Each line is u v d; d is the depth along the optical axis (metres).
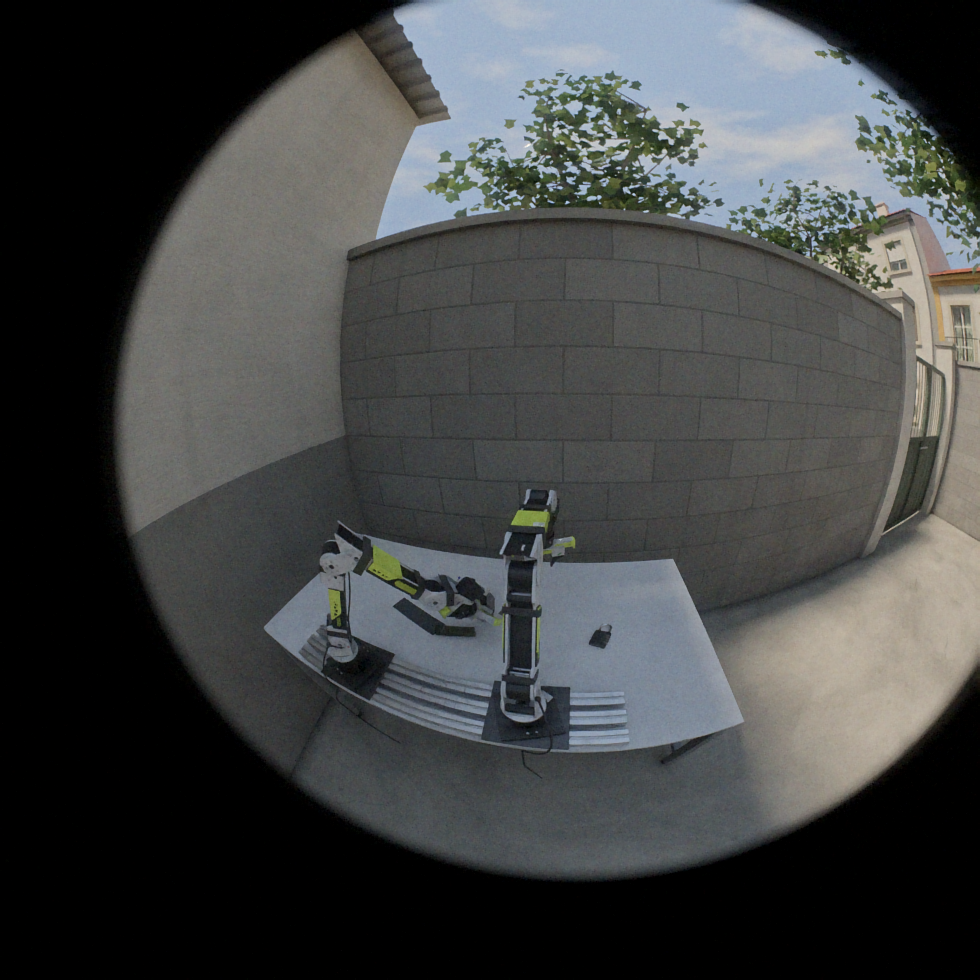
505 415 1.165
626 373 1.143
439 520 1.262
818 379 1.163
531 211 0.956
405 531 1.277
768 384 1.164
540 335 1.103
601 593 0.874
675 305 1.087
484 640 0.625
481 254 1.018
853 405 1.199
